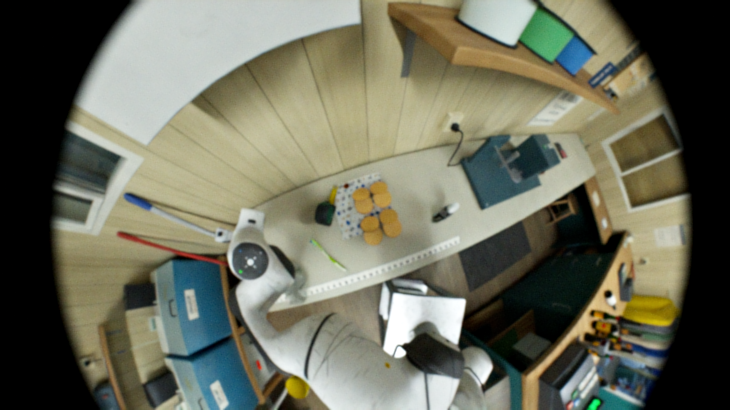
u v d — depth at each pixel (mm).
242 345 849
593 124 582
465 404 139
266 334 189
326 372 129
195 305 619
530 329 797
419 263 540
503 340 798
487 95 370
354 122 398
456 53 99
